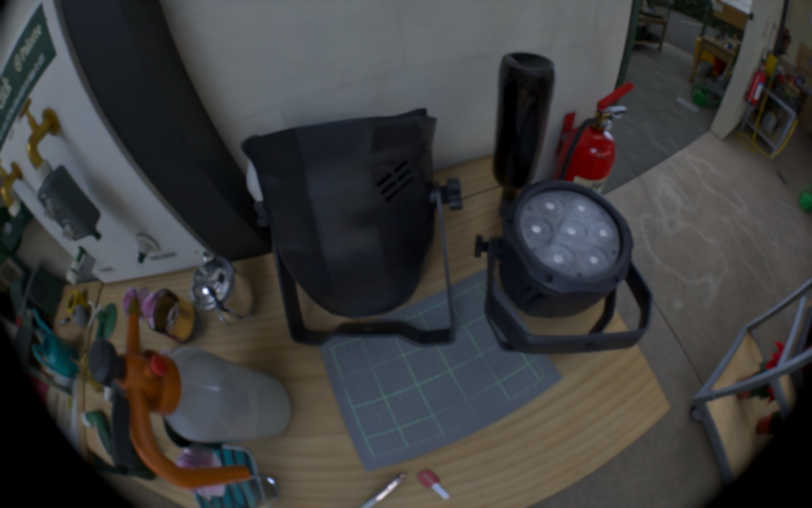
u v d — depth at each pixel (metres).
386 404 0.266
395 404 0.266
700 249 1.030
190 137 0.302
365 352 0.327
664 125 1.982
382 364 0.312
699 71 2.620
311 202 0.235
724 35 2.240
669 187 1.441
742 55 1.138
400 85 0.453
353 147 0.235
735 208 1.117
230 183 0.398
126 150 0.257
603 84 0.594
